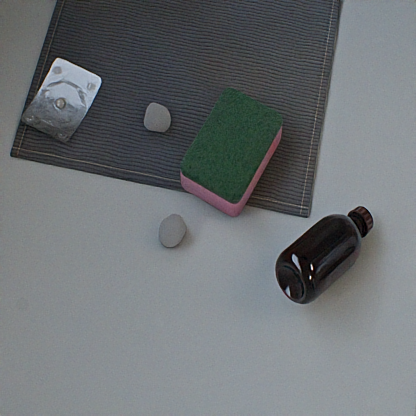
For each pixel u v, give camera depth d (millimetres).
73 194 1006
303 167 1011
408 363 933
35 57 1072
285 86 1049
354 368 932
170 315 955
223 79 1053
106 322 953
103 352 941
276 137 1000
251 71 1057
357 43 1075
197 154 981
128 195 1005
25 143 1026
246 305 958
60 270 974
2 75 1064
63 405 921
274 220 993
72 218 996
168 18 1085
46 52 1070
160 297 962
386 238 984
